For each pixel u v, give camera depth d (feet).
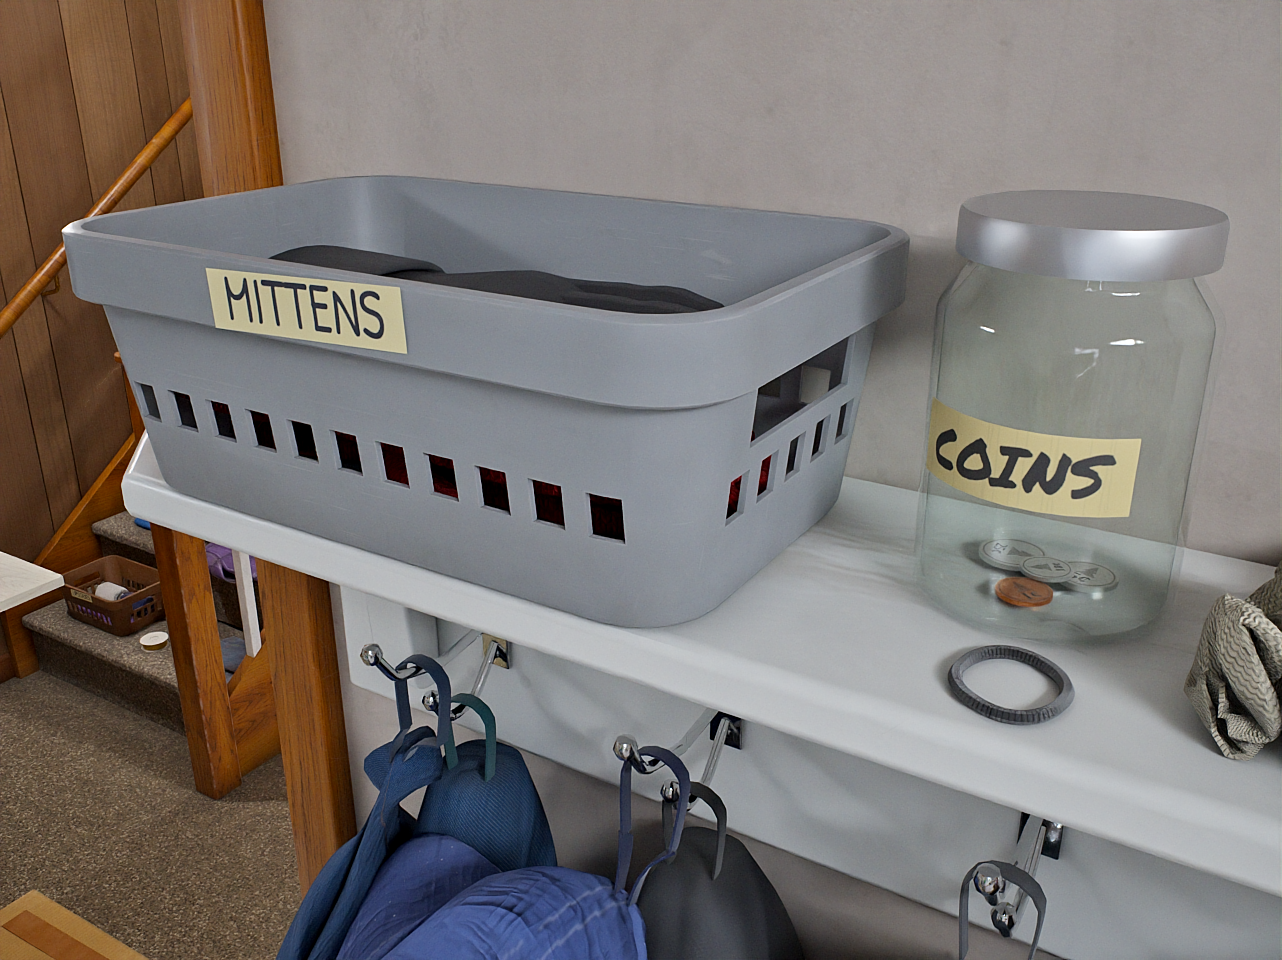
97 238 1.433
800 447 1.383
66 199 10.732
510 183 1.853
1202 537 1.468
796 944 1.923
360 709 2.500
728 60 1.595
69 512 11.382
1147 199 1.250
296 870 8.712
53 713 10.631
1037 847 1.619
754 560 1.353
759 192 1.634
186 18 2.060
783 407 1.643
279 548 1.544
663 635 1.261
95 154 10.886
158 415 1.651
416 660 1.926
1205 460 1.437
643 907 1.861
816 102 1.550
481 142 1.857
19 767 9.881
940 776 1.117
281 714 2.598
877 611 1.306
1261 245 1.330
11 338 10.549
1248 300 1.355
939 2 1.429
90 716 10.587
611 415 1.139
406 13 1.853
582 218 1.749
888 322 1.595
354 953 1.956
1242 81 1.289
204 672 9.090
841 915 1.978
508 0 1.747
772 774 1.868
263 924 8.203
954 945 1.874
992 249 1.150
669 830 1.871
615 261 1.735
